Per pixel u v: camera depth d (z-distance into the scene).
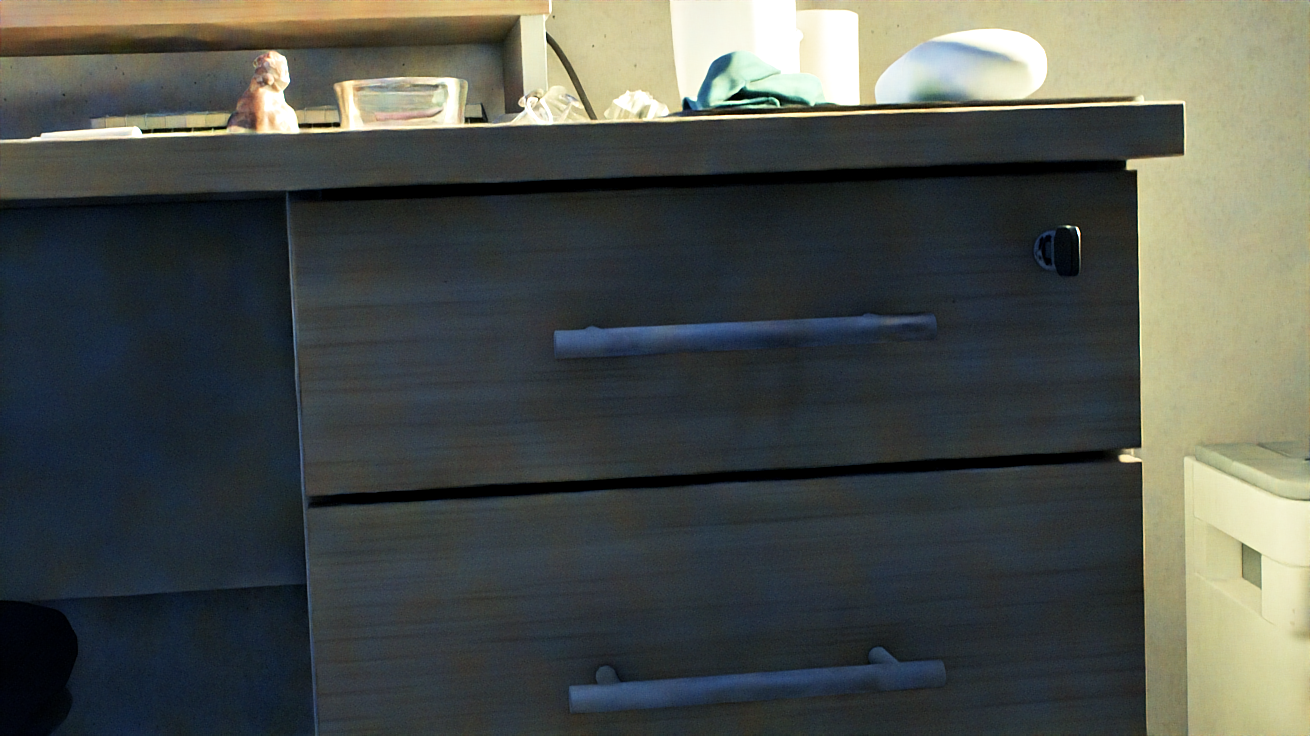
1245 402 1.552
